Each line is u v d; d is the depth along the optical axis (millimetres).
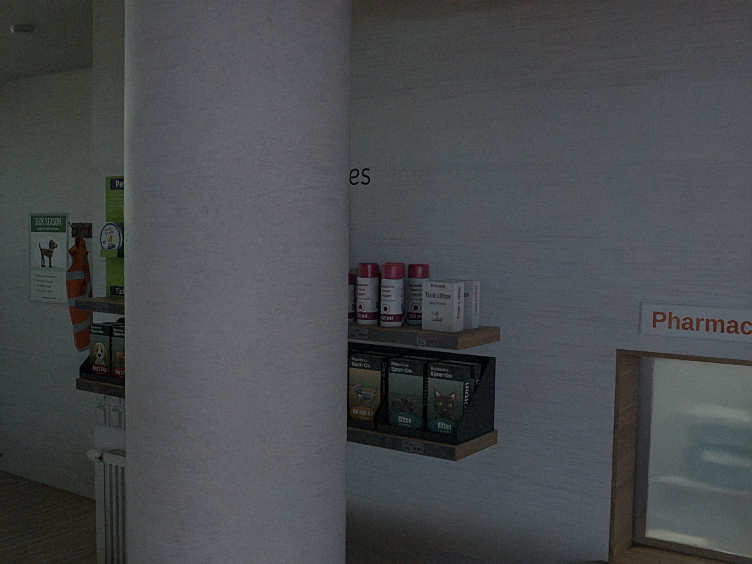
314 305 1443
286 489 1427
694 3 2006
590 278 2183
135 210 1438
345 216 1524
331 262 1474
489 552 2380
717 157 1994
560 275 2228
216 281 1375
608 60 2130
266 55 1366
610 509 2180
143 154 1414
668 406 2249
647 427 2276
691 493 2223
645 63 2079
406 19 2457
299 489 1442
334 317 1491
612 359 2159
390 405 2331
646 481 2283
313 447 1459
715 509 2190
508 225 2306
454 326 2198
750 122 1948
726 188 1985
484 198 2343
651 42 2068
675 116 2044
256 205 1377
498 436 2349
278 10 1369
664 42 2050
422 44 2431
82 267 5540
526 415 2300
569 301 2217
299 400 1432
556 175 2222
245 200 1372
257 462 1403
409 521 2526
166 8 1370
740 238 1973
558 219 2225
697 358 2040
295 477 1436
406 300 2499
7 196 6176
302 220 1416
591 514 2207
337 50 1463
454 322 2197
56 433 5963
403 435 2263
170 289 1393
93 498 5749
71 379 5836
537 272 2264
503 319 2326
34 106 5948
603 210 2156
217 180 1365
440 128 2410
